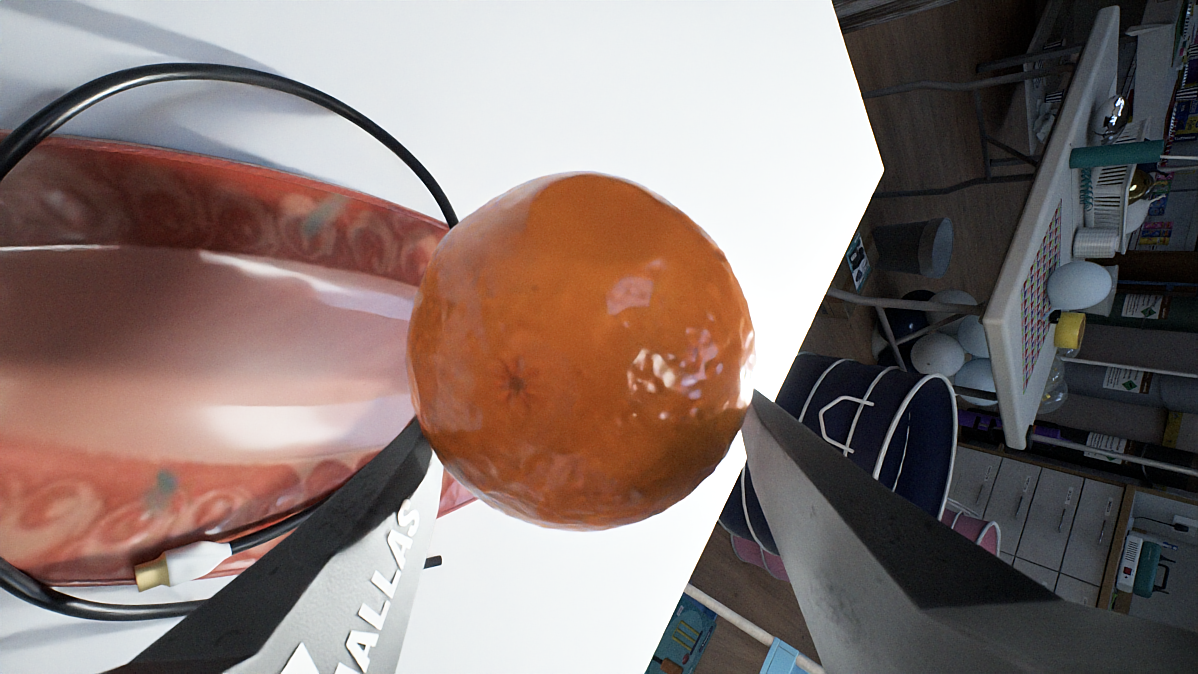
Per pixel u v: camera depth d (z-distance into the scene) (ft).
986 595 0.200
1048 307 4.417
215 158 0.585
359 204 0.681
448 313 0.270
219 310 0.630
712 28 1.145
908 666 0.210
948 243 7.425
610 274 0.247
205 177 0.576
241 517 0.657
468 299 0.263
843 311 6.032
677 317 0.251
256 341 0.659
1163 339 11.944
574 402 0.248
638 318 0.245
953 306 4.126
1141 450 10.253
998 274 3.990
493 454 0.272
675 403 0.254
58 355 0.546
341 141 0.703
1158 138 8.765
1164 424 11.075
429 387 0.286
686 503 1.339
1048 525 9.642
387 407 0.780
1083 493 9.624
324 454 0.727
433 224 0.746
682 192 1.159
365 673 0.278
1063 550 9.326
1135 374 11.017
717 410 0.267
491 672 1.004
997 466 10.630
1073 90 4.317
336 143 0.700
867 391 3.917
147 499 0.598
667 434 0.258
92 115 0.548
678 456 0.267
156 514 0.602
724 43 1.178
